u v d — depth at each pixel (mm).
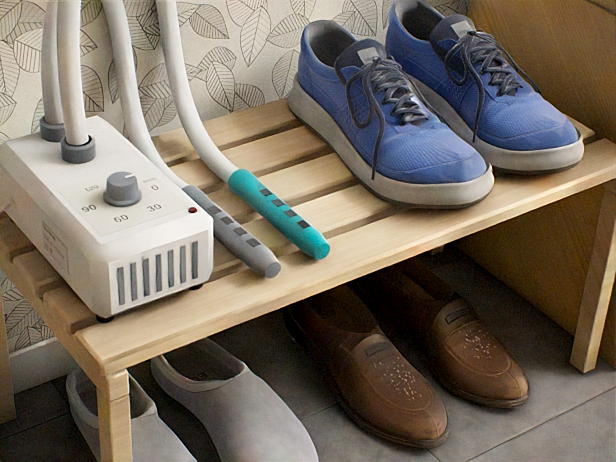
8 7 1236
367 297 1613
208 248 1130
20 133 1315
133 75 1329
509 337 1599
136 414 1432
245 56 1436
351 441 1436
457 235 1270
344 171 1341
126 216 1107
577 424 1472
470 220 1274
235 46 1420
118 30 1299
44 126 1199
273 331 1593
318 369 1536
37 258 1195
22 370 1467
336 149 1360
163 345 1108
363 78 1319
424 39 1504
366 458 1415
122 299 1099
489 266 1704
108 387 1093
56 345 1478
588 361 1537
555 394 1515
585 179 1350
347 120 1336
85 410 1381
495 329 1611
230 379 1394
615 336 1537
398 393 1443
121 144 1207
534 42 1502
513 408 1492
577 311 1581
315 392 1502
